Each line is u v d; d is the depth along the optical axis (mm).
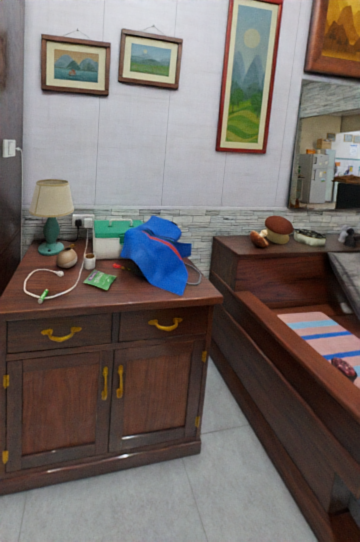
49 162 1086
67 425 740
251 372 967
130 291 750
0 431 694
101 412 750
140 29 1096
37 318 676
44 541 636
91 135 1108
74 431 747
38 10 1008
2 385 679
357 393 646
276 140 1300
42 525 662
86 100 1086
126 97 1119
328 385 666
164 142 1180
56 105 1064
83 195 1133
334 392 648
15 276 795
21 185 1060
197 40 1153
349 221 1461
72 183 1117
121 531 660
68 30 1039
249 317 985
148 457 797
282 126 1297
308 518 690
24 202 1085
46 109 1058
